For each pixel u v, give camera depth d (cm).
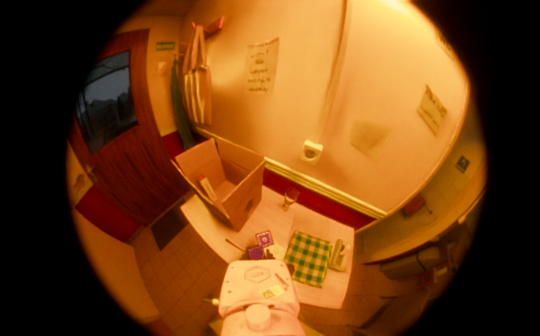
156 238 49.6
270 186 57.9
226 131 51.4
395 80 9.2
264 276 8.7
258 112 35.6
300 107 27.7
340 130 25.4
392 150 18.5
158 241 48.8
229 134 51.4
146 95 29.4
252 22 13.5
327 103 22.2
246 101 35.2
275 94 28.8
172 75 32.2
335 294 15.7
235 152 36.7
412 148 13.7
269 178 54.2
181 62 36.2
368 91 15.6
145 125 40.3
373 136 20.5
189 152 28.9
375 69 11.1
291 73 22.6
